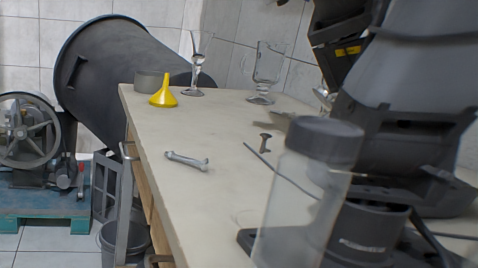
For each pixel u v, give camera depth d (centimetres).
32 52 228.6
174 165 51.1
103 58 148.9
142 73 99.2
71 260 149.5
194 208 40.2
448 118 26.8
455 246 37.4
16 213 159.3
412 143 28.0
